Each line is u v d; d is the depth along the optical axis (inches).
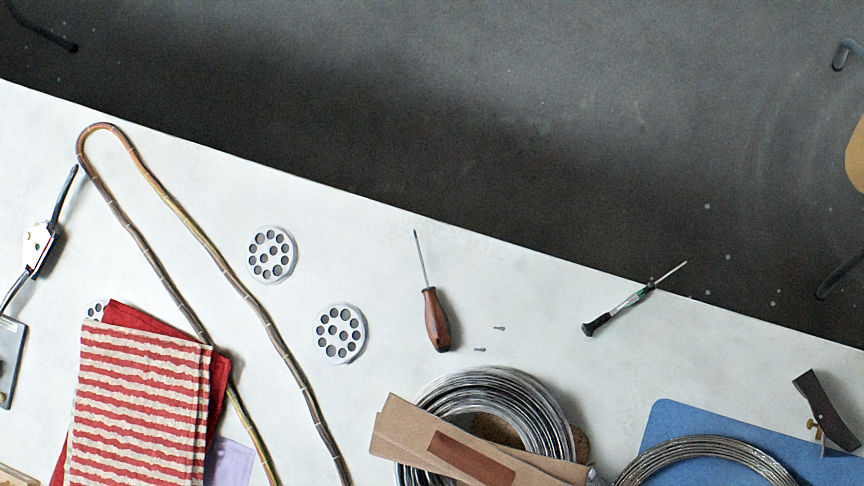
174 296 46.37
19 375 46.44
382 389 46.28
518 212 82.99
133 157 47.02
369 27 84.56
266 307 46.67
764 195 82.95
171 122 84.02
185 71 84.44
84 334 44.97
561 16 84.45
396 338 46.49
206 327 46.60
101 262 46.95
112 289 46.81
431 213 83.04
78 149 47.14
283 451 46.04
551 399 45.61
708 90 83.76
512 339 46.45
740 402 46.13
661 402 45.98
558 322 46.51
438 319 45.59
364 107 83.92
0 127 47.69
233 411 46.23
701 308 46.52
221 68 84.41
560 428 44.79
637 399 46.17
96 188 47.30
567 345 46.41
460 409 44.50
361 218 47.02
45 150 47.53
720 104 83.65
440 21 84.53
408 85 84.05
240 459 45.98
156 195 47.23
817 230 82.66
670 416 45.93
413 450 43.53
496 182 83.23
